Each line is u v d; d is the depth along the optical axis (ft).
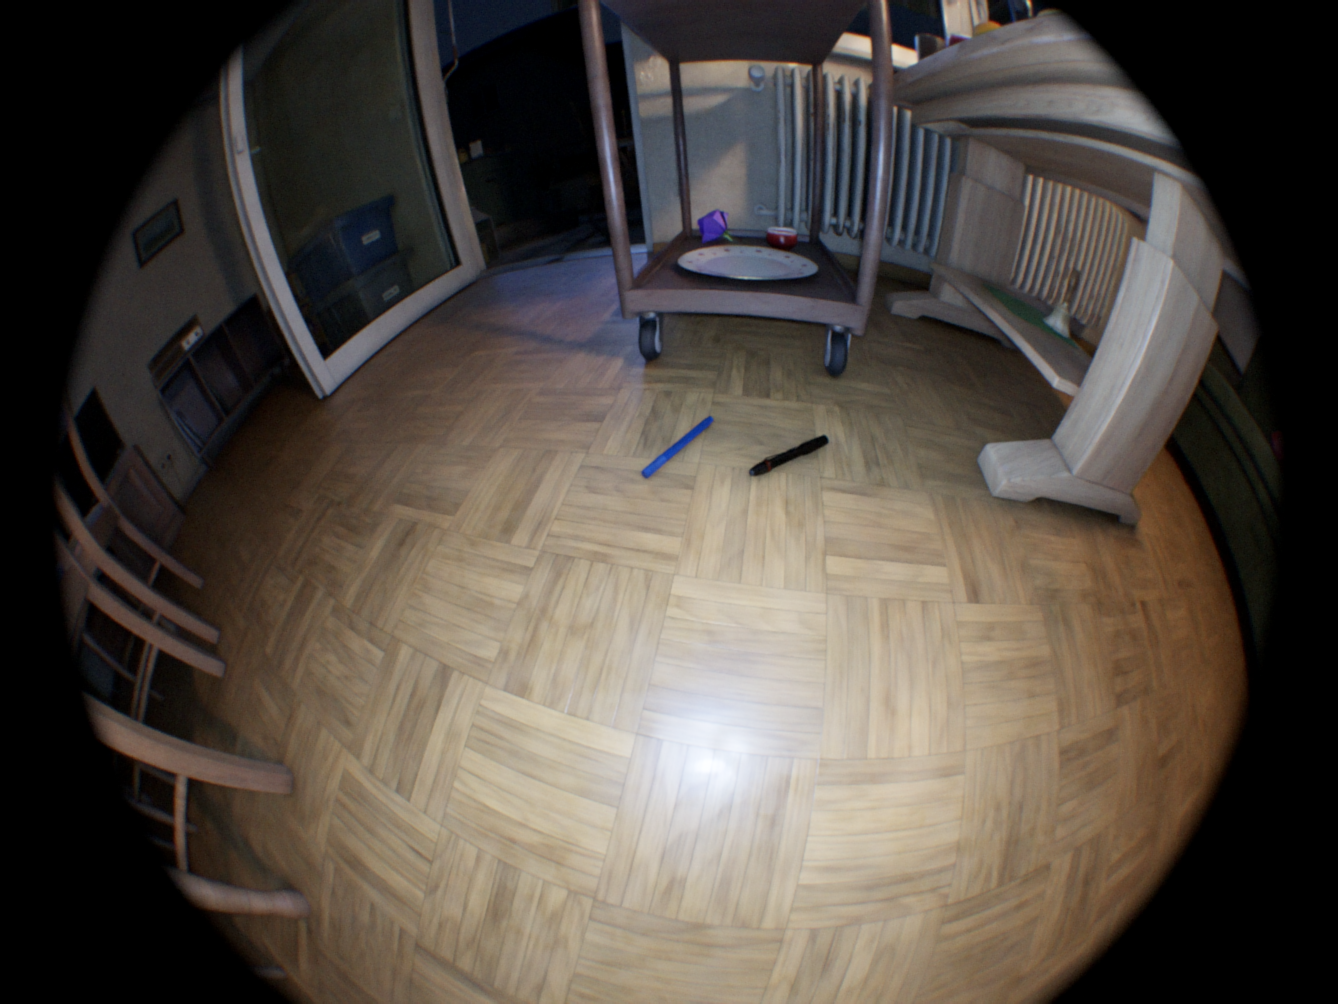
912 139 1.861
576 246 5.262
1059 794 0.428
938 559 1.126
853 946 0.375
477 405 2.044
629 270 1.652
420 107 2.134
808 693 0.917
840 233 2.900
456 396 2.170
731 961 0.416
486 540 1.366
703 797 0.763
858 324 1.562
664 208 3.480
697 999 0.324
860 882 0.521
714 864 0.634
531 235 7.183
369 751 0.793
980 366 2.037
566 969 0.393
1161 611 0.567
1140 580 0.746
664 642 1.066
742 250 2.362
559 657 1.051
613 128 1.078
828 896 0.515
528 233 7.101
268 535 1.529
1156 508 0.947
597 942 0.472
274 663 0.949
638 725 0.908
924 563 1.126
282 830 0.427
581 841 0.688
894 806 0.649
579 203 11.770
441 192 3.336
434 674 1.008
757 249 2.354
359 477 1.756
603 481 1.515
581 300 3.074
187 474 2.473
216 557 1.442
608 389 1.968
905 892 0.454
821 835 0.645
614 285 3.282
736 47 1.243
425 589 1.230
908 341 2.238
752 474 1.428
